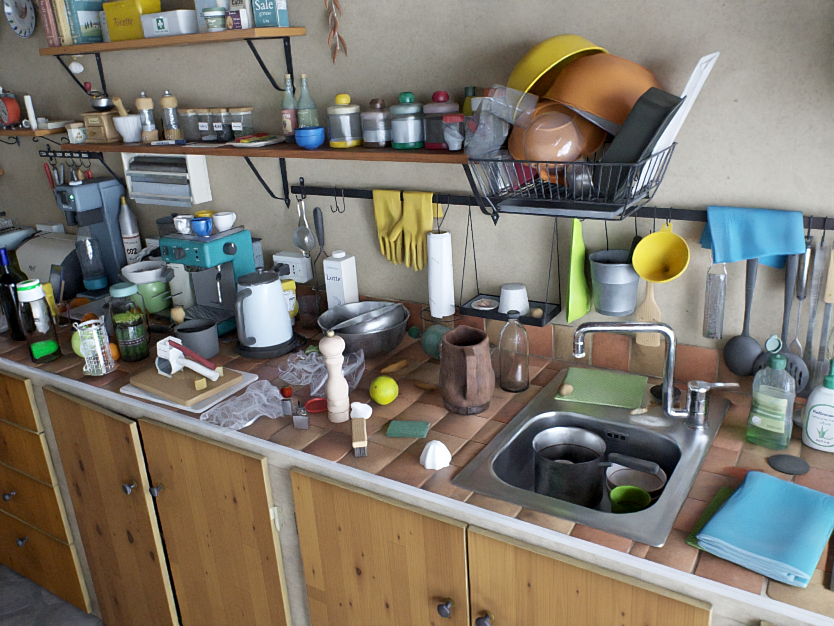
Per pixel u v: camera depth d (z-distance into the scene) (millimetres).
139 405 1845
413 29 1862
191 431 1761
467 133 1779
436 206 1979
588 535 1246
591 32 1626
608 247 1768
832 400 1403
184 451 1770
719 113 1539
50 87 2771
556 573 1256
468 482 1414
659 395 1677
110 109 2475
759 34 1452
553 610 1288
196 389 1829
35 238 2910
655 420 1593
